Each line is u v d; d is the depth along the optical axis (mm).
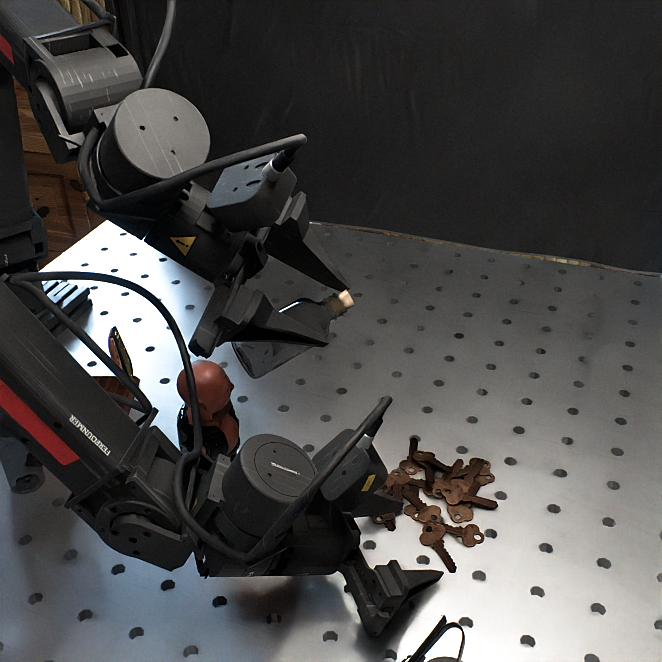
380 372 937
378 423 593
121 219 561
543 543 725
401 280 1108
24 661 636
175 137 505
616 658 629
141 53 1180
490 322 1019
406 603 680
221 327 571
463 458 816
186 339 1000
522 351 967
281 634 652
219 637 650
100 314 1057
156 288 1102
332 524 632
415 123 1114
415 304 1057
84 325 1030
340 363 953
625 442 832
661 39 946
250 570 600
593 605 673
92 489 558
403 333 1002
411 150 1138
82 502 572
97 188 536
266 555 583
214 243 570
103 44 569
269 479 555
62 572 707
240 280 594
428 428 855
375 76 1099
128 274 1135
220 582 695
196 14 1140
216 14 1128
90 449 540
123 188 518
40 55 546
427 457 806
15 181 853
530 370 935
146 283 1114
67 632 657
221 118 1217
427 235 1201
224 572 590
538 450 824
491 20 1000
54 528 749
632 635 645
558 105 1032
